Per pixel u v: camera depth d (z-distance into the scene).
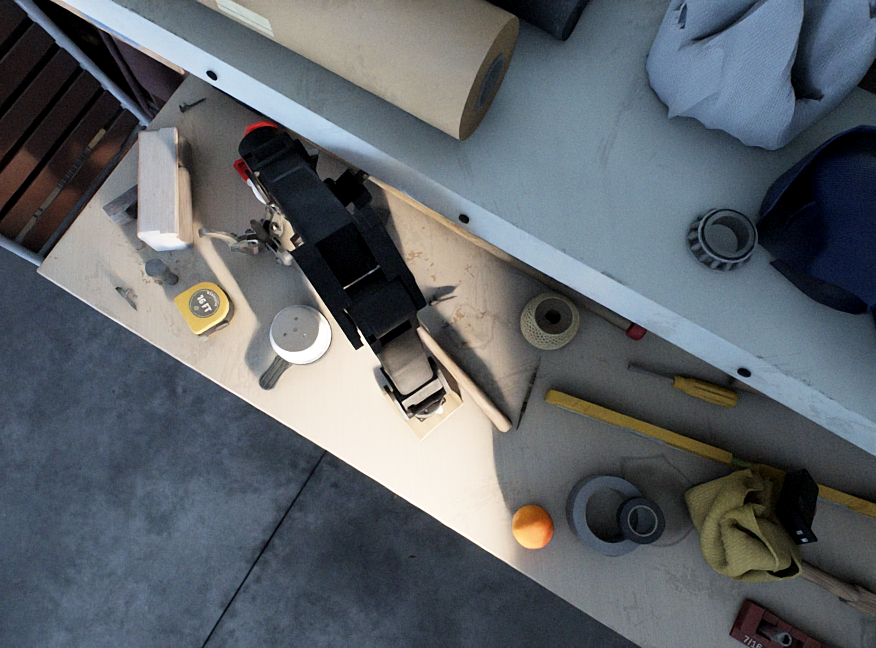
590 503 0.909
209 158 1.023
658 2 0.599
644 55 0.586
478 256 0.992
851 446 0.933
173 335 0.956
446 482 0.912
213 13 0.590
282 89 0.573
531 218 0.548
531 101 0.574
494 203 0.551
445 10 0.469
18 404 1.694
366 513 1.643
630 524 0.883
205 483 1.655
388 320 0.562
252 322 0.962
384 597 1.598
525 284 0.982
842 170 0.439
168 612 1.583
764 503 0.816
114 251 0.985
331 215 0.556
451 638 1.579
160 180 0.937
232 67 0.578
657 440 0.925
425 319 0.967
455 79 0.473
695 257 0.537
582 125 0.569
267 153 0.682
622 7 0.597
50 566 1.603
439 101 0.490
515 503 0.907
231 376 0.943
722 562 0.810
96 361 1.724
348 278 0.562
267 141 0.762
